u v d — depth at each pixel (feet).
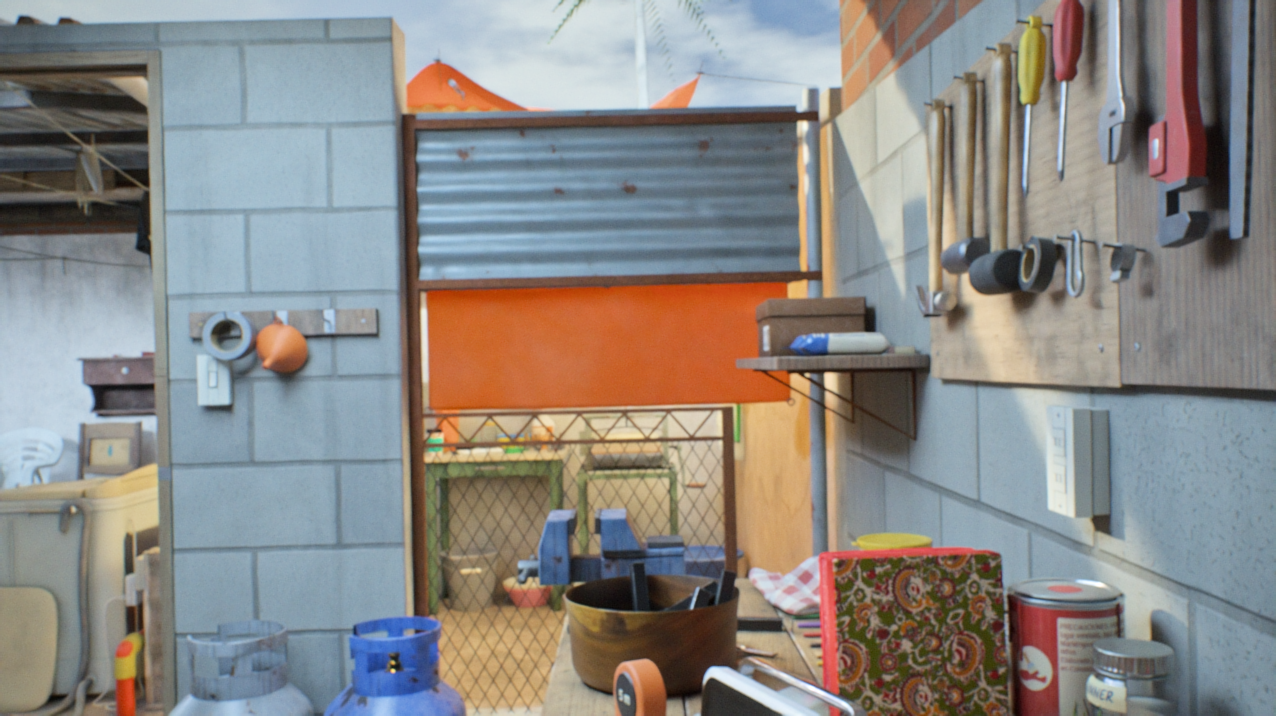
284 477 8.403
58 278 25.134
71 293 25.137
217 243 8.394
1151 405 3.428
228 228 8.395
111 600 13.281
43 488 13.539
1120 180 3.478
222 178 8.393
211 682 7.479
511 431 18.972
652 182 8.725
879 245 7.127
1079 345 3.827
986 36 4.915
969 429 5.301
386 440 8.409
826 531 8.719
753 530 15.289
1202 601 3.146
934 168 5.244
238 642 7.483
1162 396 3.356
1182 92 2.871
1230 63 2.828
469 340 8.863
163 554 8.396
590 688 3.900
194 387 8.395
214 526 8.399
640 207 8.757
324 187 8.400
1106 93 3.564
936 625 3.373
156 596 12.856
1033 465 4.459
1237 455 2.945
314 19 8.403
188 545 8.398
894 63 6.747
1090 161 3.700
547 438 18.411
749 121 8.678
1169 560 3.336
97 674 13.208
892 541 5.479
